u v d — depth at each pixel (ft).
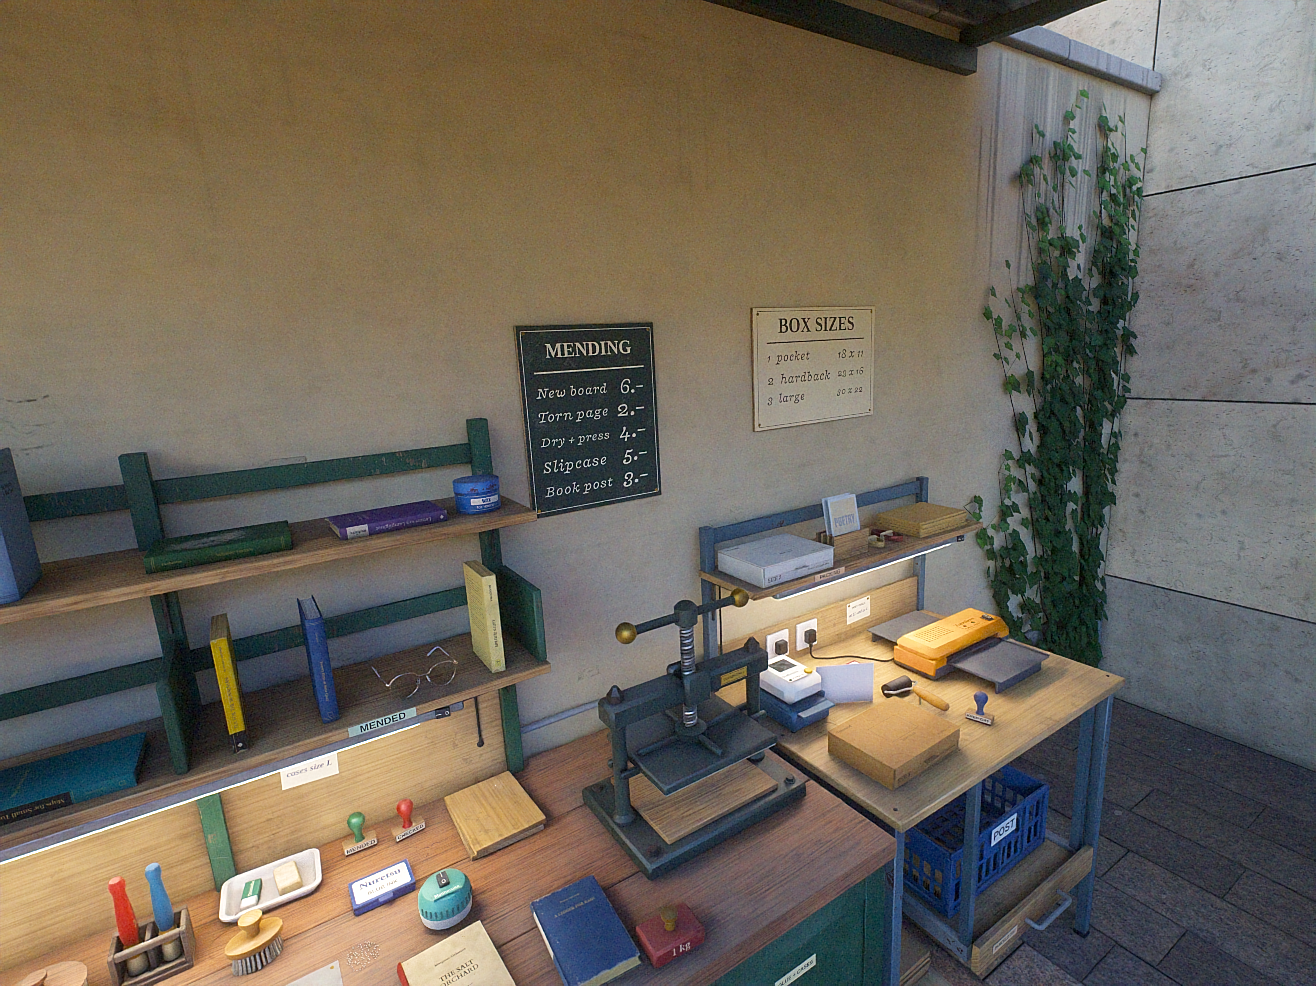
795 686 5.394
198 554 3.256
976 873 5.900
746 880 3.945
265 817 4.193
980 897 5.978
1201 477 9.323
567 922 3.625
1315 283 8.056
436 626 4.777
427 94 4.215
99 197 3.448
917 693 5.681
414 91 4.172
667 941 3.456
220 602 4.021
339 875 4.144
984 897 5.976
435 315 4.446
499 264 4.627
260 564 3.285
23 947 3.622
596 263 5.024
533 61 4.542
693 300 5.553
